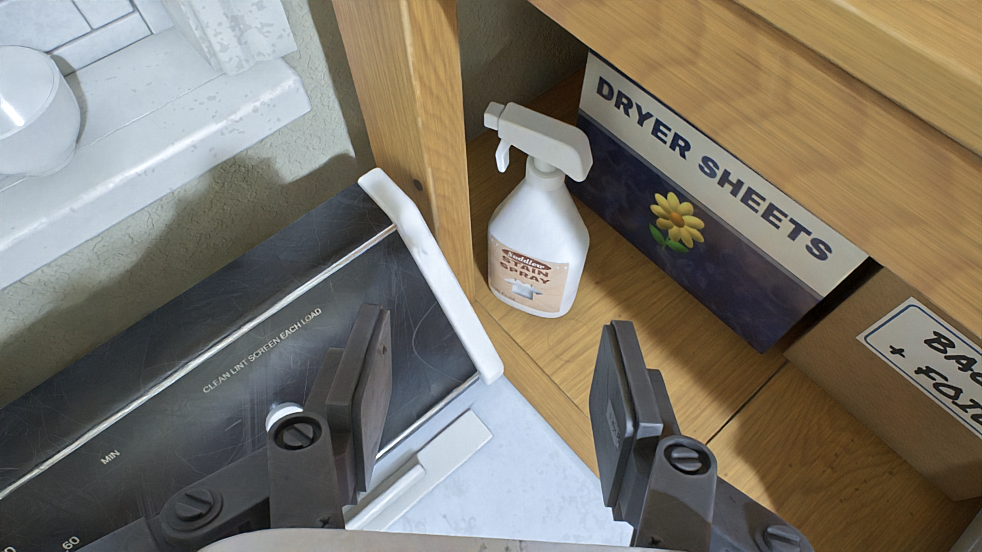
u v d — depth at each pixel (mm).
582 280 698
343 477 128
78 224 448
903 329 505
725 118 196
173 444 417
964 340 466
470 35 670
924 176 156
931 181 156
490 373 536
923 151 153
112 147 459
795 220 502
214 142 479
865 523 576
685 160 559
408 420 514
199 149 474
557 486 511
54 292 537
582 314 678
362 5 358
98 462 395
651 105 550
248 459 122
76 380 398
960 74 134
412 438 531
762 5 161
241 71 495
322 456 117
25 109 452
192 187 559
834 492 589
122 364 403
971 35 138
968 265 161
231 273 434
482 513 502
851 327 551
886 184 166
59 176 447
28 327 544
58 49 477
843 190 178
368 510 479
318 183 671
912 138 153
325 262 440
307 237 448
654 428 127
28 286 515
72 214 440
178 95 483
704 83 194
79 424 385
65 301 552
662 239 664
